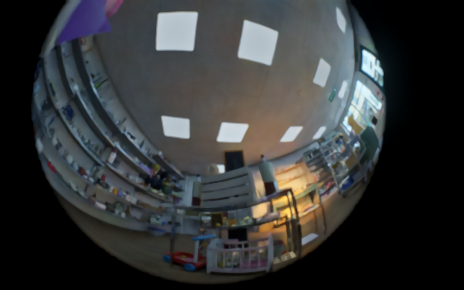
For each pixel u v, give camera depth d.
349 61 1.013
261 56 1.434
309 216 0.695
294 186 2.049
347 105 1.752
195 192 0.851
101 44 1.161
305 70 1.475
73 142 0.624
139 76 1.605
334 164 0.888
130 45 1.294
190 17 1.147
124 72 1.543
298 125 2.263
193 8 1.074
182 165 3.215
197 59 1.496
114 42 1.205
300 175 2.128
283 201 1.587
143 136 2.340
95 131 1.086
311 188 1.423
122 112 1.852
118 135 1.565
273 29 1.175
